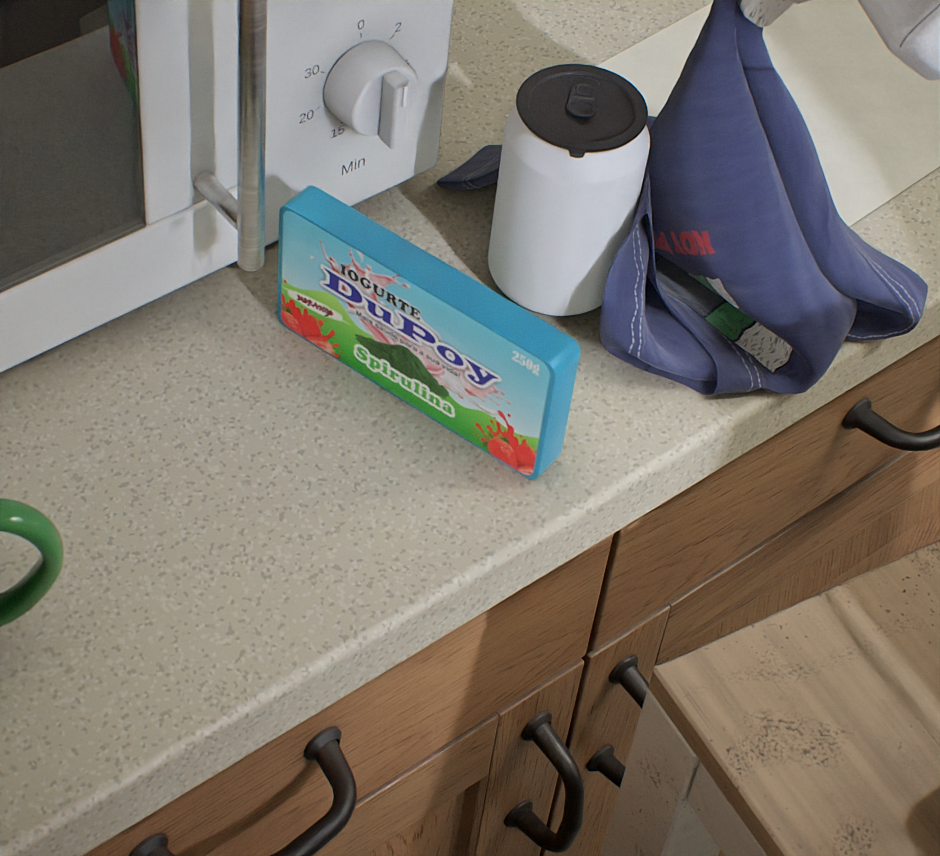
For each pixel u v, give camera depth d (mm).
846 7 1130
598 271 925
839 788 813
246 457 880
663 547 1045
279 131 893
